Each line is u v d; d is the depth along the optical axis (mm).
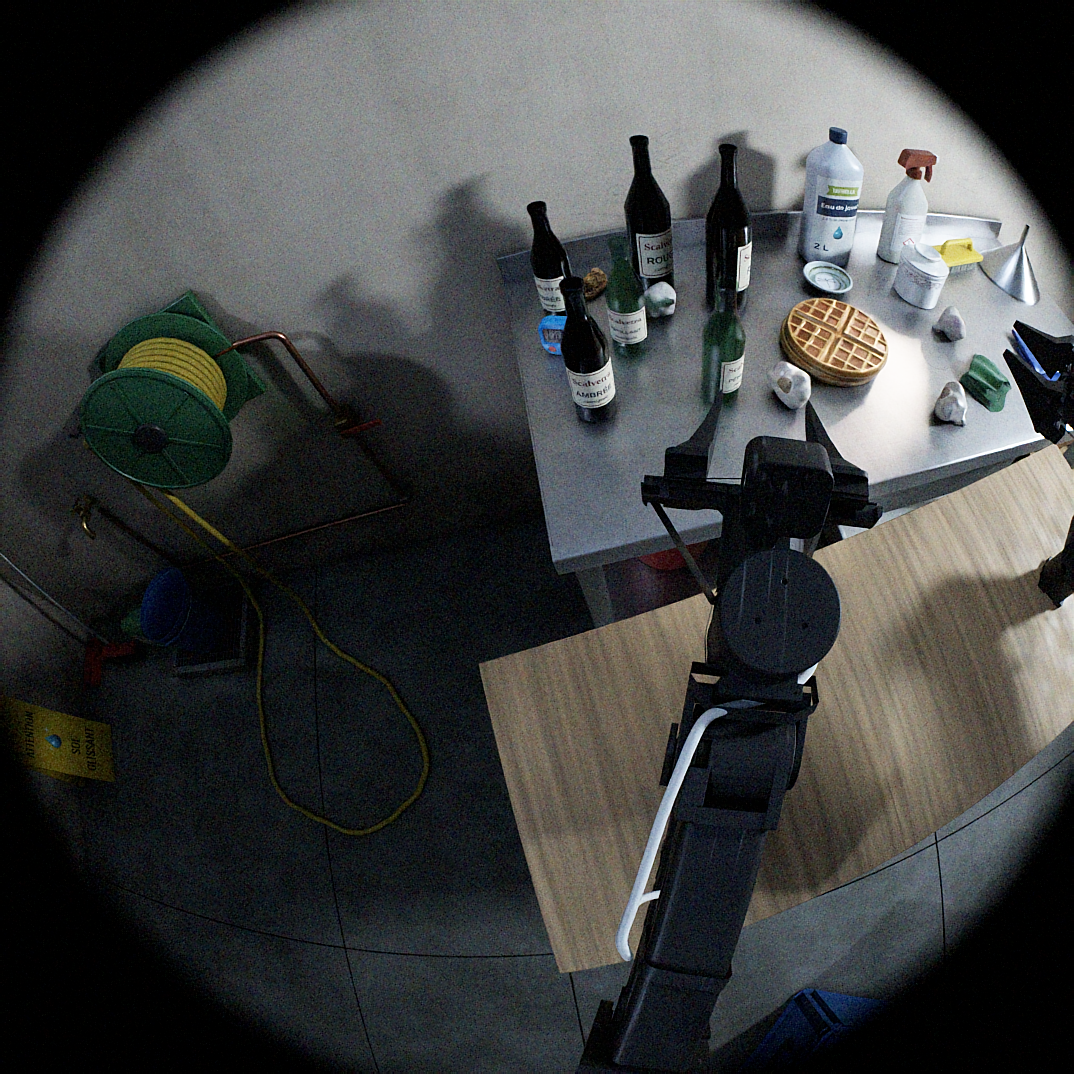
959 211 776
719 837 243
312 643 1655
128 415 761
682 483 353
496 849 1258
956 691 454
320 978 1091
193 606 1499
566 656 579
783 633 224
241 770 1478
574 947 423
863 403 666
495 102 615
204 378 848
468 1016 1003
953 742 429
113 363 802
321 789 1417
